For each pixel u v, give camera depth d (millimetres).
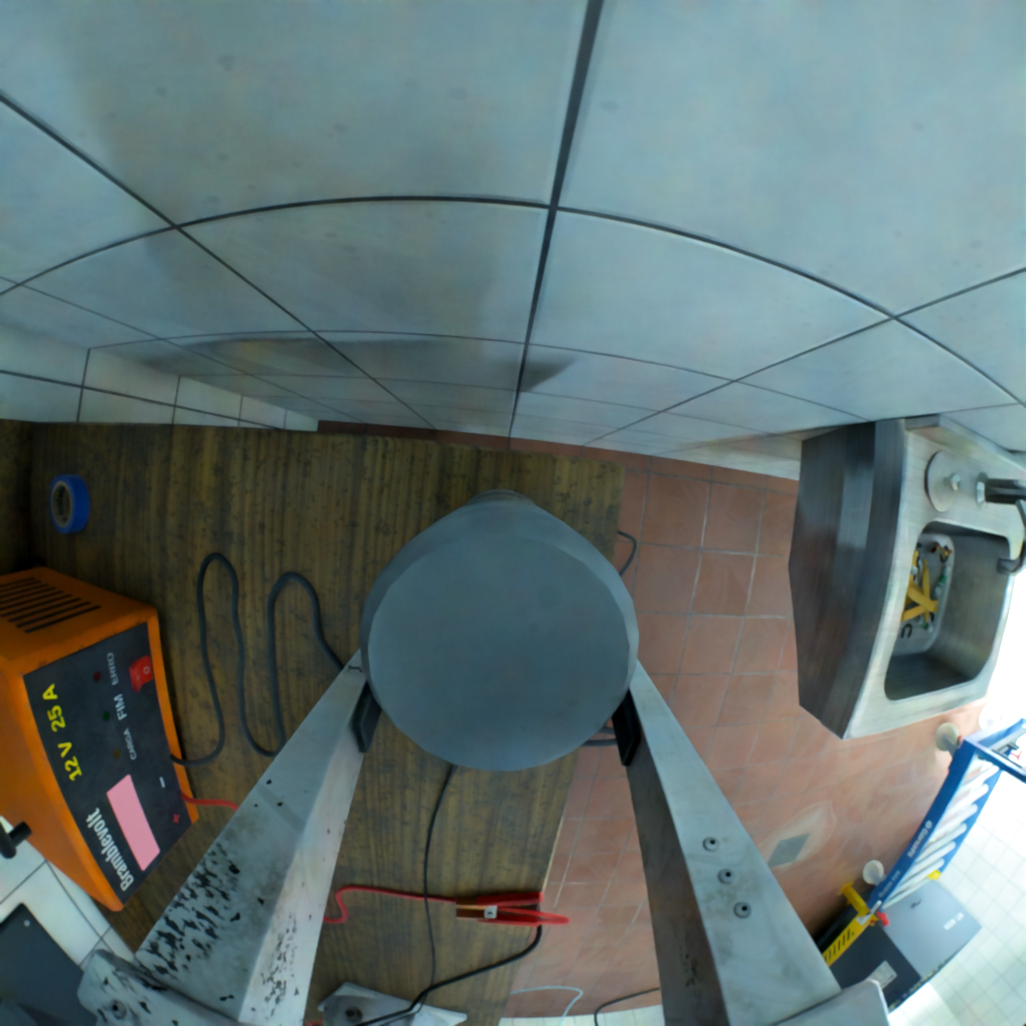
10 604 172
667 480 1168
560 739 87
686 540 1181
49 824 123
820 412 390
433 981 325
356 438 279
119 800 184
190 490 278
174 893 313
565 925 1297
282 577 279
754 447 720
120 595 266
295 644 288
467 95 92
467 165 130
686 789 66
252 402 782
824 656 410
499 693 86
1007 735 1064
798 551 543
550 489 284
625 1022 1305
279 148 110
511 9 57
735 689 1221
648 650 1202
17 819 124
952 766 1058
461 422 950
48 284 164
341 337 369
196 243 172
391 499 282
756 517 1182
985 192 51
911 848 1065
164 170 103
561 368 421
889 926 922
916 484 318
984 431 256
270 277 231
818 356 250
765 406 424
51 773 129
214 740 294
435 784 298
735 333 254
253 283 238
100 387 376
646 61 69
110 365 386
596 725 87
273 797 58
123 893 147
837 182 91
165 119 75
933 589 457
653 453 1105
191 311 278
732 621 1203
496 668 86
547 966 1328
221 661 288
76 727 162
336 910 311
